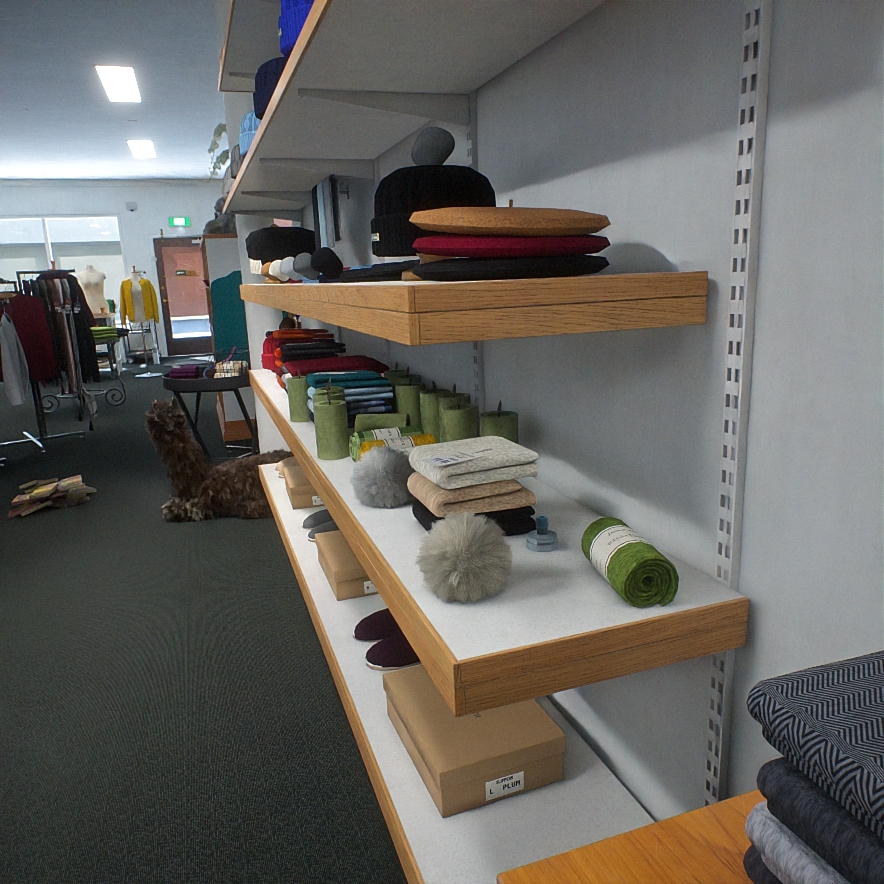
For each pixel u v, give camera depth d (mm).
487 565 880
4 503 4384
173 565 3301
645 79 968
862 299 694
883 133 654
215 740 2024
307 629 2643
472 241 853
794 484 801
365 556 1139
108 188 12138
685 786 1069
